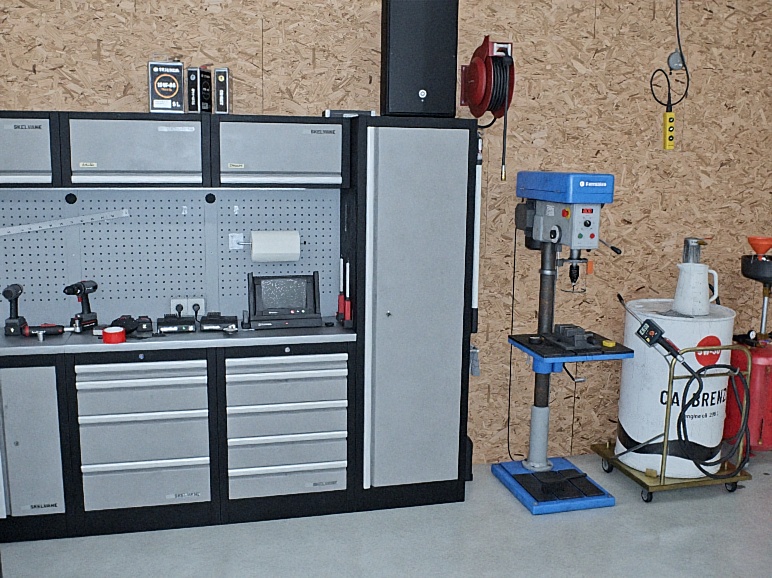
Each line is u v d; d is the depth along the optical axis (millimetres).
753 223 4732
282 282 3848
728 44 4484
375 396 3812
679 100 4096
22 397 3400
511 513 3900
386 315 3753
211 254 3921
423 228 3726
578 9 4220
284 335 3667
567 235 3790
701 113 4515
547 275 4139
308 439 3753
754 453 4734
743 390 4426
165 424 3578
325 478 3819
